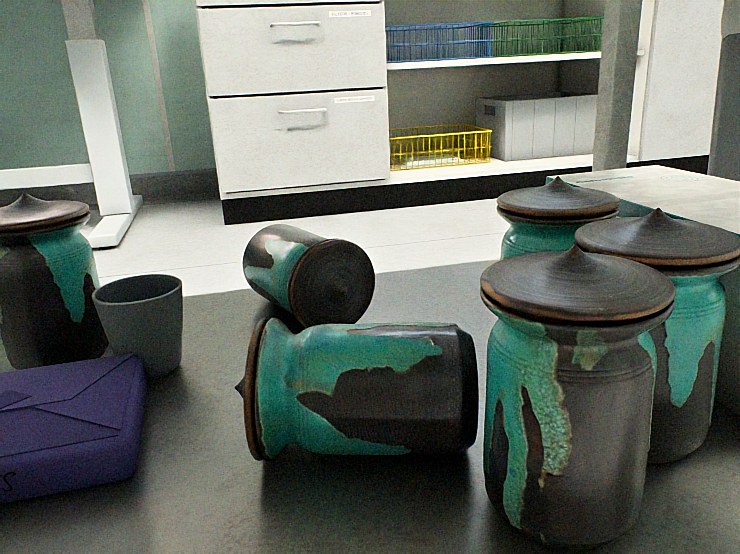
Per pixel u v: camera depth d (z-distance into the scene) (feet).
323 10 6.012
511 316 1.109
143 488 1.499
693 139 7.381
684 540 1.262
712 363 1.413
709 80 7.183
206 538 1.328
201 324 2.448
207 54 5.905
